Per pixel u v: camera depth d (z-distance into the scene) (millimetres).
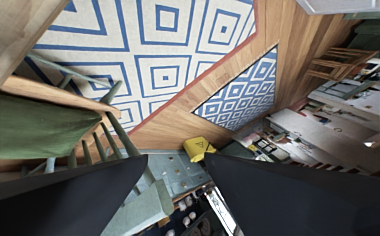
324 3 803
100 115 390
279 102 2716
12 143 302
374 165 2270
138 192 307
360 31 1460
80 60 567
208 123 1837
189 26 664
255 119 2932
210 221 1707
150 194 256
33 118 283
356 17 1200
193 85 1039
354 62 1487
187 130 1692
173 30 644
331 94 3053
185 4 581
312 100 4465
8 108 251
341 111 4591
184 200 1748
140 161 69
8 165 836
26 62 494
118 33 553
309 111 5250
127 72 706
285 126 2904
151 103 981
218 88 1246
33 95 298
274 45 1117
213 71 1023
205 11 642
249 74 1295
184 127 1580
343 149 2344
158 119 1196
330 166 3695
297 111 4932
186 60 819
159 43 662
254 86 1561
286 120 3065
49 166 759
